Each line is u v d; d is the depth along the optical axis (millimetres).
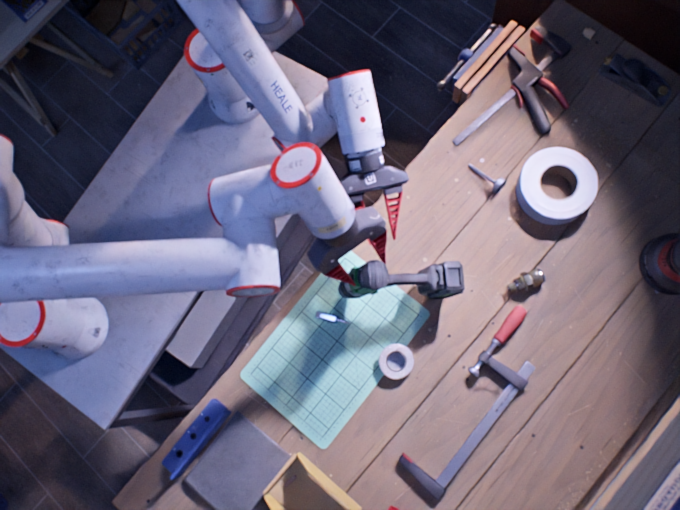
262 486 1143
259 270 795
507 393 1122
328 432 1155
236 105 1308
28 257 743
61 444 2024
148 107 1406
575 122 1246
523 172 1179
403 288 1207
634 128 1228
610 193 1201
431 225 1231
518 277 1161
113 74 2347
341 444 1149
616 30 1500
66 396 1262
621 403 1105
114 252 767
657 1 1343
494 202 1226
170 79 1417
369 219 927
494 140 1258
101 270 755
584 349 1138
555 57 1265
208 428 1141
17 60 2428
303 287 1232
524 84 1254
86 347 1245
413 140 2132
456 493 1103
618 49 1273
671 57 1476
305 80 1372
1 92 2401
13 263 735
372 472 1130
